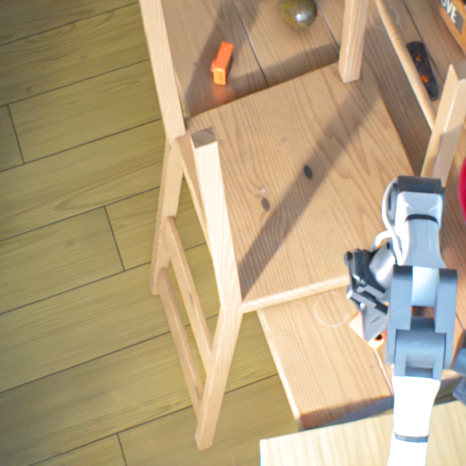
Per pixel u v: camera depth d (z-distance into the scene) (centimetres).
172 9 258.5
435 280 178.9
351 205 232.0
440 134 202.5
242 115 242.0
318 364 220.0
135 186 329.0
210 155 188.0
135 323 310.0
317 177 235.0
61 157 333.7
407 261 179.2
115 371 304.0
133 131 337.4
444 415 210.8
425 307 222.8
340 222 230.3
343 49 240.8
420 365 178.6
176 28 256.1
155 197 327.3
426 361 177.8
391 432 209.5
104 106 341.4
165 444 294.9
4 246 321.0
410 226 186.4
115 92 343.6
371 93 244.0
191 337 308.0
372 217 230.7
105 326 309.8
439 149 204.5
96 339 308.1
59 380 303.1
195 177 235.4
